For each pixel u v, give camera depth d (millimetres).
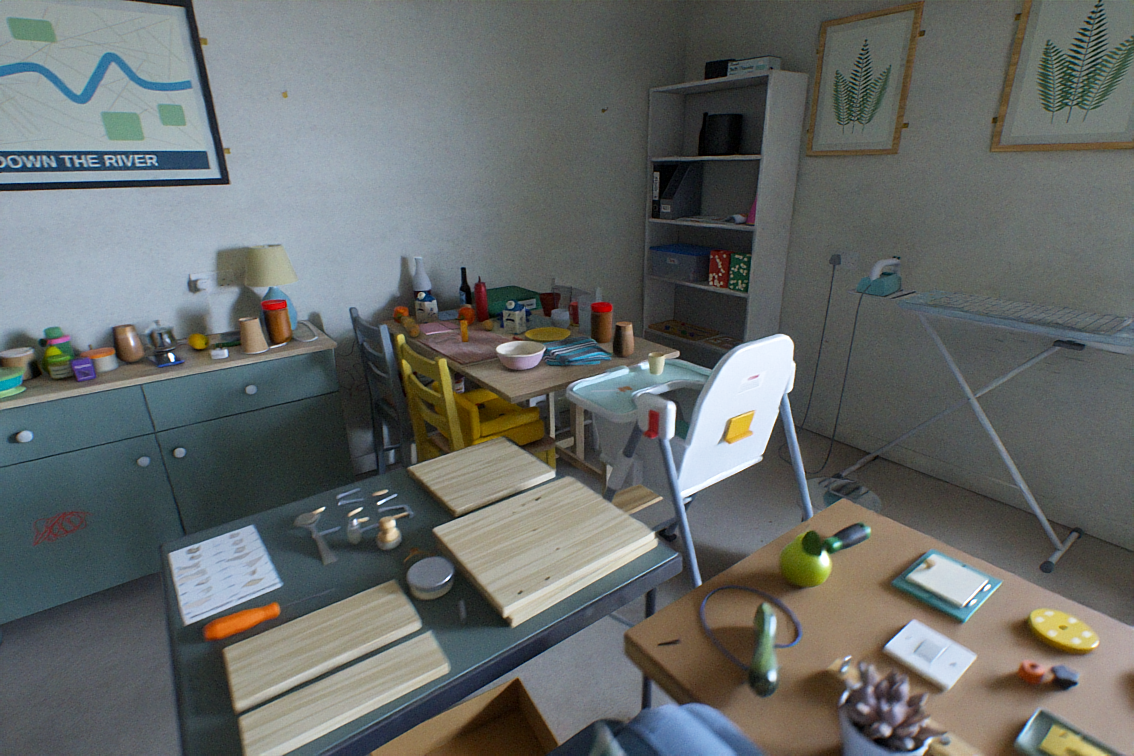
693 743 595
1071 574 2073
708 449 1537
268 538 1153
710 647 851
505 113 2778
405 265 2693
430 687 817
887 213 2641
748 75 2720
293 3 2160
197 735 754
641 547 1080
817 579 934
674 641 858
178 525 2021
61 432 1754
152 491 1944
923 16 2359
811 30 2732
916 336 2658
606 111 3117
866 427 2953
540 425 2110
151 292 2148
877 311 2776
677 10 3209
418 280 2646
